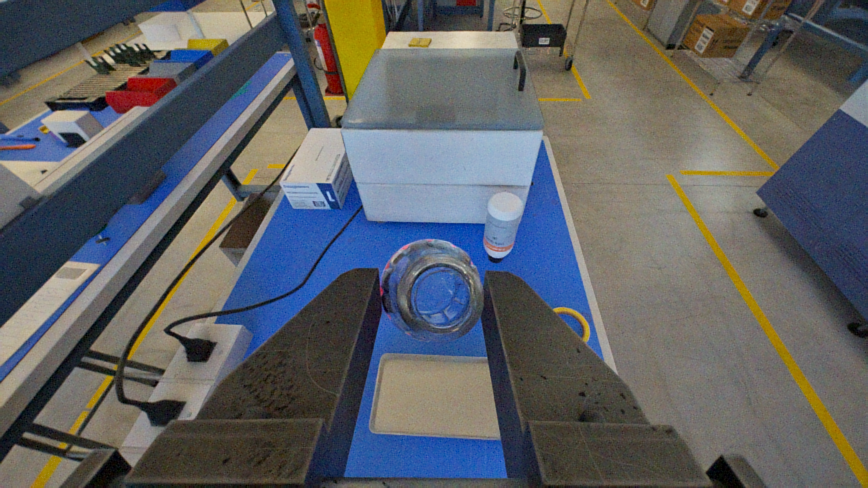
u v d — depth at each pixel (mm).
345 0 1324
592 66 3324
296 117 2761
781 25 2444
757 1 2471
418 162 602
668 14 3496
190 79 832
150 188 802
